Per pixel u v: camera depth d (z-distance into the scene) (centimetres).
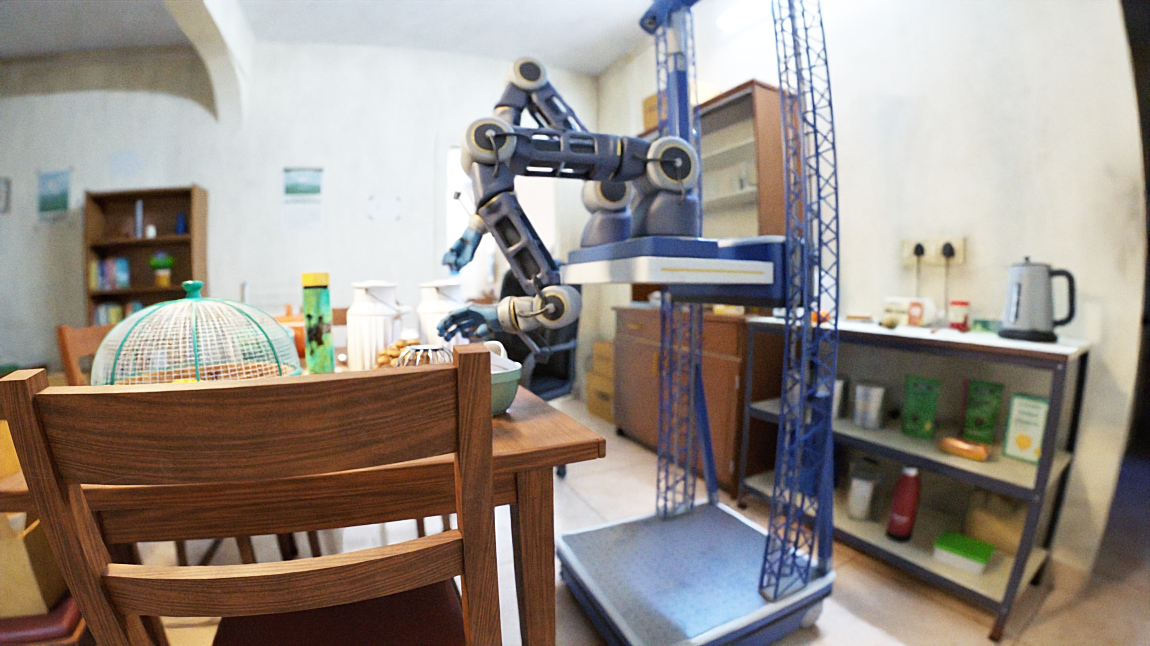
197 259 246.5
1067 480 98.4
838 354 187.4
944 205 137.8
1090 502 93.4
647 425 255.9
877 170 161.7
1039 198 106.5
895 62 145.4
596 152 83.8
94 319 216.0
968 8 114.1
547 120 110.1
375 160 309.9
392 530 169.2
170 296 256.1
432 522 178.0
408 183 322.0
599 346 334.2
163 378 59.9
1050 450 80.5
